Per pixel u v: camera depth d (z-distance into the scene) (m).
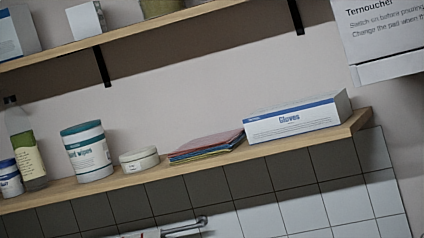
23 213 2.624
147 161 2.290
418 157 2.231
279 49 2.289
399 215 2.267
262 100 2.331
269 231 2.388
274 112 2.150
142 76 2.425
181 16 2.122
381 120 2.242
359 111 2.207
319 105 2.111
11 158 2.504
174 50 2.381
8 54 2.376
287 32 2.273
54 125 2.543
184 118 2.411
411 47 1.911
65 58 2.489
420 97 2.200
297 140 2.092
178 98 2.405
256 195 2.379
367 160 2.264
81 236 2.577
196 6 2.105
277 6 2.268
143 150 2.313
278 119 2.150
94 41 2.207
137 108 2.449
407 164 2.243
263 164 2.356
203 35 2.346
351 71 1.962
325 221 2.333
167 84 2.407
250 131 2.179
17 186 2.486
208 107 2.383
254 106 2.341
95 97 2.483
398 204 2.262
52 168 2.573
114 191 2.513
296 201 2.347
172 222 2.475
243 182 2.384
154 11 2.206
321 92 2.276
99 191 2.287
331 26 2.234
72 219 2.575
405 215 2.262
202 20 2.339
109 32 2.190
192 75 2.379
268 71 2.310
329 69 2.258
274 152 2.116
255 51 2.310
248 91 2.338
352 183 2.289
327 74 2.262
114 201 2.520
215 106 2.376
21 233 2.640
